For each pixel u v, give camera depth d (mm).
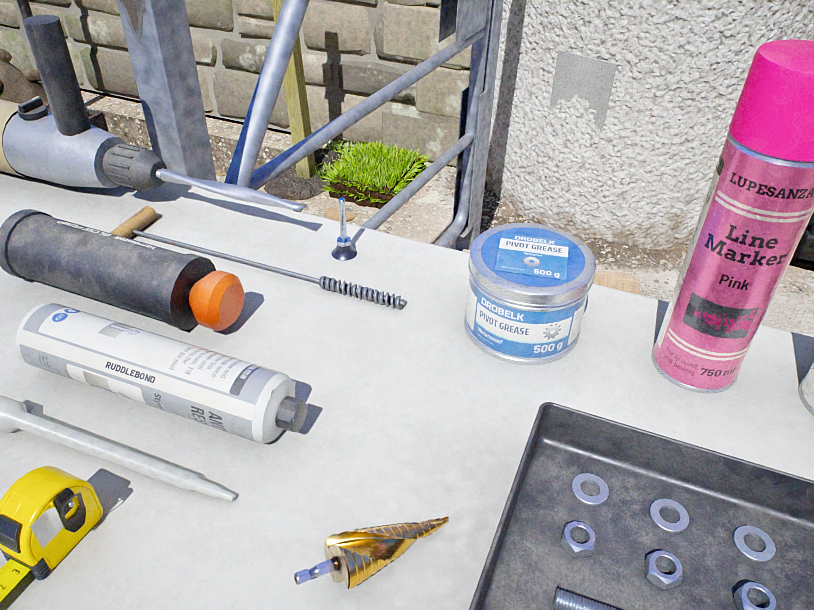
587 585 393
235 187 658
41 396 503
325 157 2339
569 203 1937
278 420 453
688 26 1586
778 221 422
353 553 378
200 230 680
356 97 2353
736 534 418
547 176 1936
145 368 465
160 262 538
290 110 2114
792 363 547
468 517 430
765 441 484
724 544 415
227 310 539
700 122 1724
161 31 713
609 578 396
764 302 468
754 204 421
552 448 470
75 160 683
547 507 433
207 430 481
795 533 422
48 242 563
